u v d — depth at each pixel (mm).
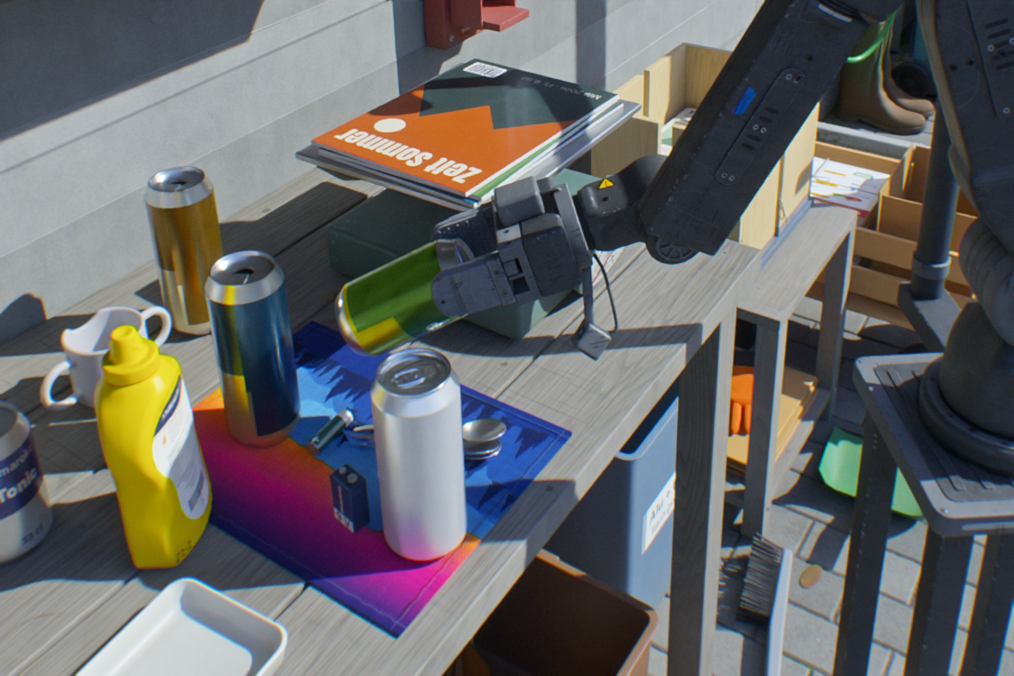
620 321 1084
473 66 1283
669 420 1595
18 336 1085
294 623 758
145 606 774
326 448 920
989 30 705
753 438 1825
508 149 1071
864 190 2298
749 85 732
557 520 867
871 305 2202
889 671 1661
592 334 863
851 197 2271
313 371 1018
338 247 1156
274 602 775
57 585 794
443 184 1005
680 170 767
